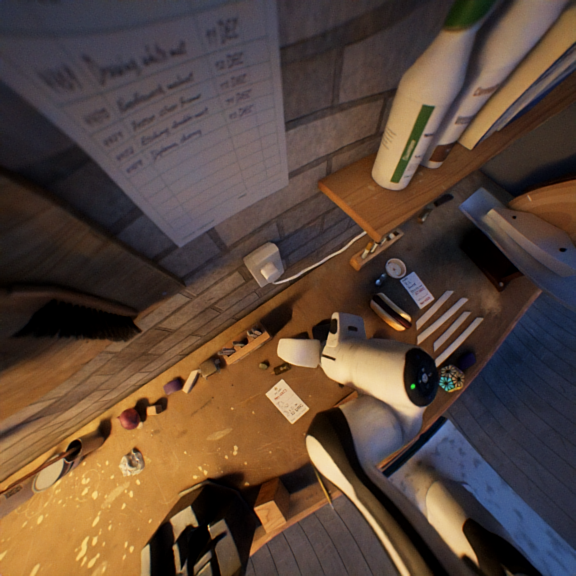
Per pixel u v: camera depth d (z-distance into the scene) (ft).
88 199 0.438
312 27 0.402
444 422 1.660
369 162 1.042
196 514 1.182
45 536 1.500
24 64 0.264
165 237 0.748
